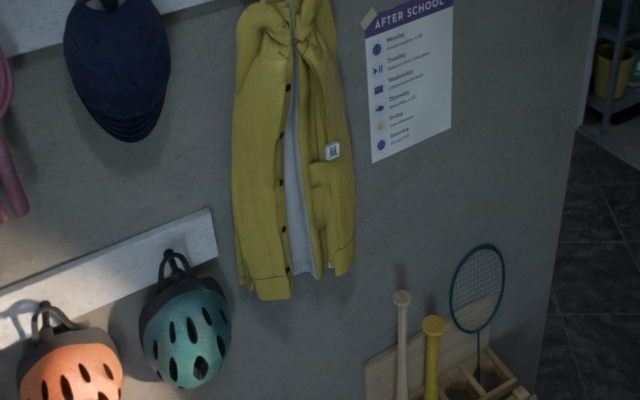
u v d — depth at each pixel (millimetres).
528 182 1595
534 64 1423
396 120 1292
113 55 847
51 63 925
